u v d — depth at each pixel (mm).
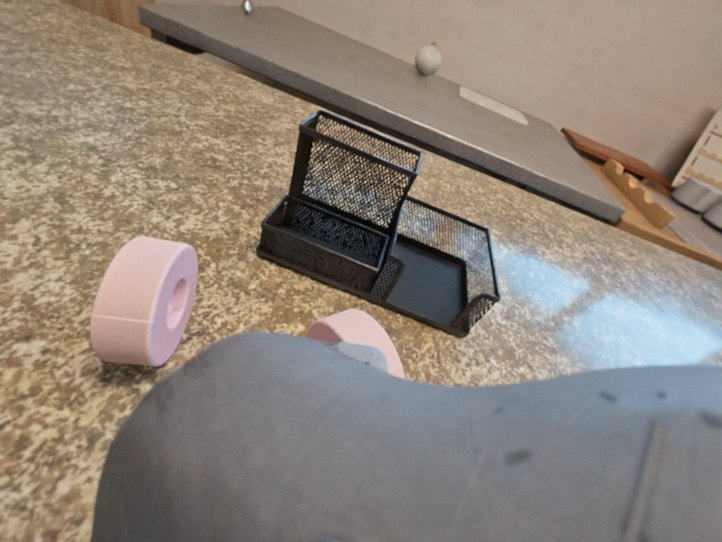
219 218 285
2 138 272
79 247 221
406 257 328
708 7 861
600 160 1016
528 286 365
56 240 219
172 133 360
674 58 940
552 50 990
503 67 1045
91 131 317
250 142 401
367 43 1086
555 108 1085
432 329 270
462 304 301
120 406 163
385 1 1004
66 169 269
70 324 184
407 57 1086
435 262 338
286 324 229
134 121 353
